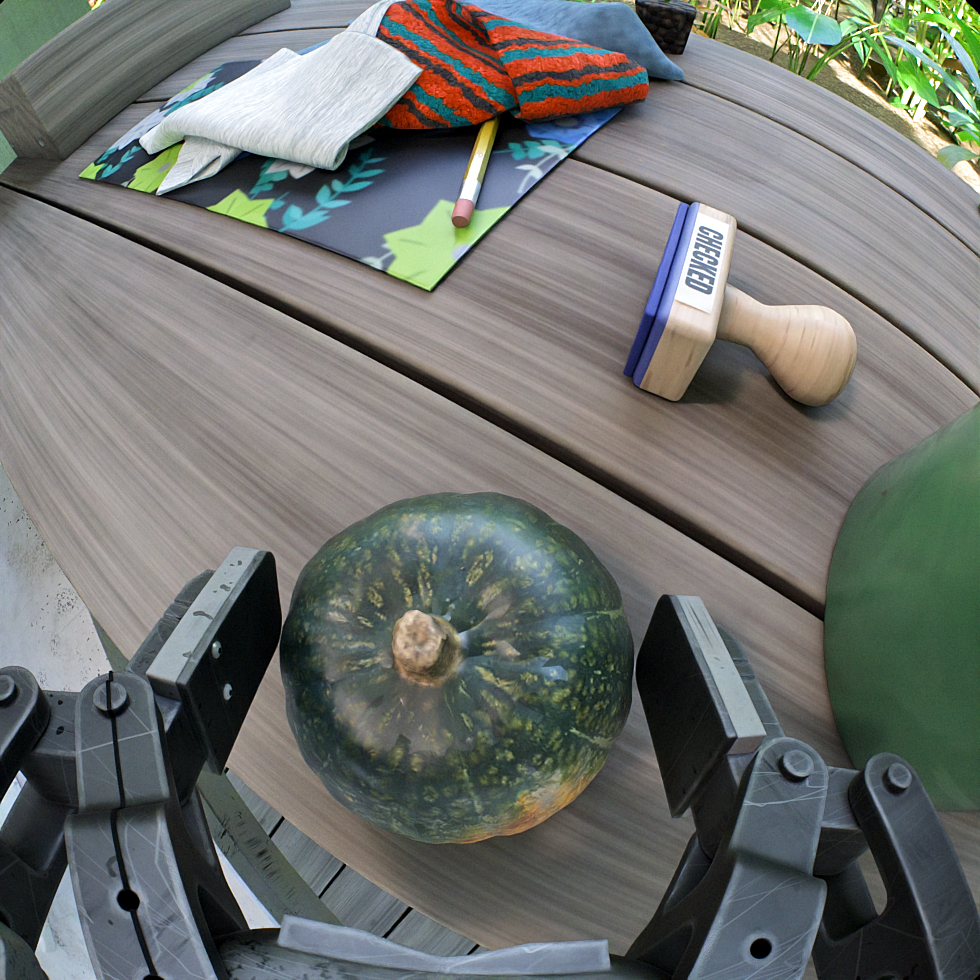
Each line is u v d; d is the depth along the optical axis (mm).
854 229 176
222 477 150
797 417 145
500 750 75
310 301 171
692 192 182
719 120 206
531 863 108
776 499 136
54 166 278
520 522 94
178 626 67
